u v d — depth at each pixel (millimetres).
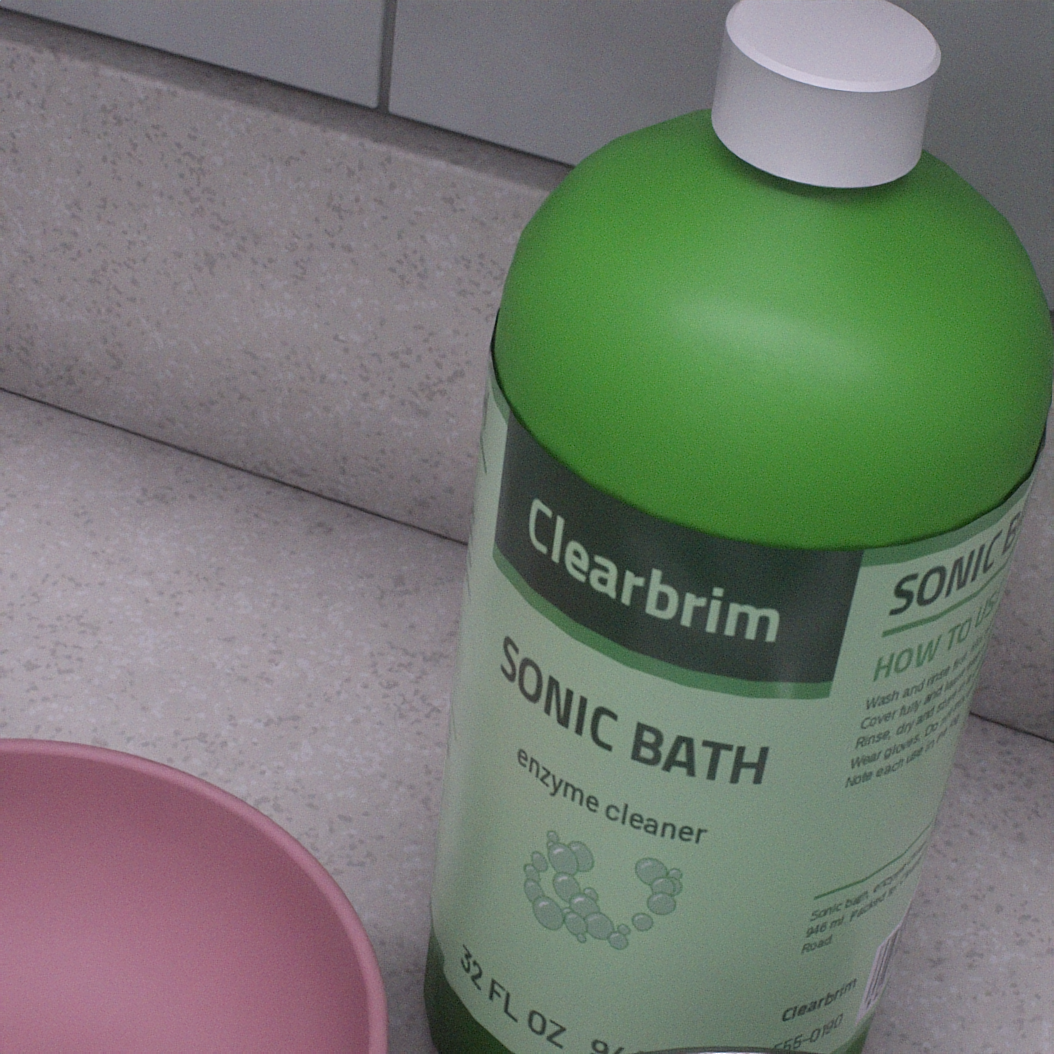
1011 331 358
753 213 352
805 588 358
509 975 430
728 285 347
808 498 349
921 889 516
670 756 381
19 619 554
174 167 556
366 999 411
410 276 548
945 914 511
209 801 442
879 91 339
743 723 374
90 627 554
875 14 355
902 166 352
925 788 405
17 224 583
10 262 591
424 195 534
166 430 603
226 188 554
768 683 370
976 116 485
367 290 555
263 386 583
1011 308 360
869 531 354
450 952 446
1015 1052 484
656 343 349
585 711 384
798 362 344
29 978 458
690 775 383
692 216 354
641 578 363
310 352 572
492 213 530
